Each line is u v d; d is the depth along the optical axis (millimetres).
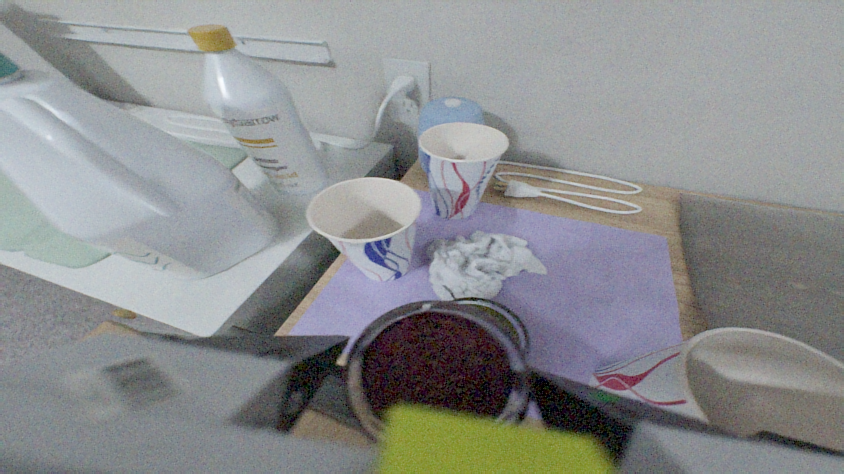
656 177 437
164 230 257
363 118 508
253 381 55
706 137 363
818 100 298
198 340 74
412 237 251
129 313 408
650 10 276
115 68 590
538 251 346
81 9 481
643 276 319
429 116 342
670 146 388
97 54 569
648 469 55
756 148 357
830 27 251
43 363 51
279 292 375
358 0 344
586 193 415
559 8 295
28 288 894
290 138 343
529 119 414
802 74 284
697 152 384
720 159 383
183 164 247
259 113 301
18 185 203
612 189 420
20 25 561
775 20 257
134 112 623
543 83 365
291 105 326
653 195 409
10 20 557
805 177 371
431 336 116
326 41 402
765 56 280
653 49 301
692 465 50
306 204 414
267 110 303
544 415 98
